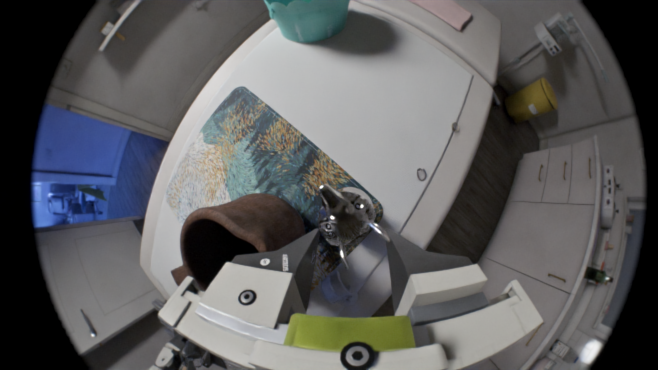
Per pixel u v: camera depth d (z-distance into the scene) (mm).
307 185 294
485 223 1024
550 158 615
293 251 91
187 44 600
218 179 292
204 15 522
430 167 298
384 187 296
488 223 1025
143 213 994
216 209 119
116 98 331
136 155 998
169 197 290
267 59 297
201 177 292
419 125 298
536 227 599
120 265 458
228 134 293
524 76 726
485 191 1027
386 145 297
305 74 297
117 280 364
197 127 294
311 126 296
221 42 841
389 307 1011
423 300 57
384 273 295
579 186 321
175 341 191
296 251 91
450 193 298
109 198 982
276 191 293
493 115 1036
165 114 815
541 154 717
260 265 75
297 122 296
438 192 298
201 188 291
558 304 215
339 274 285
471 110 301
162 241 290
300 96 297
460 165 299
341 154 296
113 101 318
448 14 296
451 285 55
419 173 297
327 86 297
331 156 296
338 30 286
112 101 310
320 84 297
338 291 257
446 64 301
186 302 51
